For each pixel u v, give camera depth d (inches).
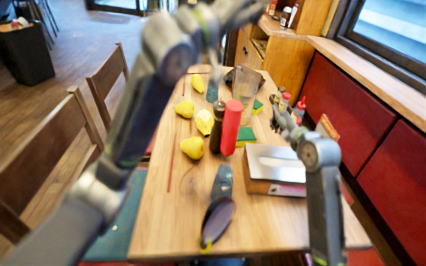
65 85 83.20
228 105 21.70
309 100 53.26
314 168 16.26
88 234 10.81
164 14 10.46
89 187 12.94
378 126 33.24
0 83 78.02
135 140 12.48
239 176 24.31
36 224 42.66
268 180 21.24
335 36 48.06
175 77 11.00
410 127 28.44
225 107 23.36
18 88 77.18
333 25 46.84
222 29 11.95
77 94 26.52
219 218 17.52
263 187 21.88
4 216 16.57
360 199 37.70
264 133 31.45
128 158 12.99
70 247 9.81
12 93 74.40
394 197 30.24
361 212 36.10
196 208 20.42
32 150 19.64
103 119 33.16
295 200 22.85
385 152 31.89
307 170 17.14
